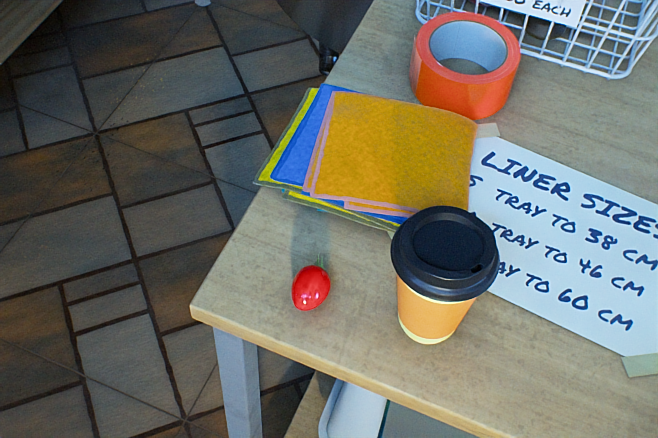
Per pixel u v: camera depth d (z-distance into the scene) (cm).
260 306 68.9
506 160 79.4
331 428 113.0
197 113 187.7
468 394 65.0
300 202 74.5
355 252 72.5
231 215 171.0
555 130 82.3
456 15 84.2
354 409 105.8
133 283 160.3
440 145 77.4
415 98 84.1
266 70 196.9
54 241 165.3
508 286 70.9
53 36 200.8
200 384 148.4
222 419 144.6
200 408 145.7
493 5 90.8
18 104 187.0
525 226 74.8
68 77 192.7
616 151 81.0
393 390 65.1
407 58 87.6
